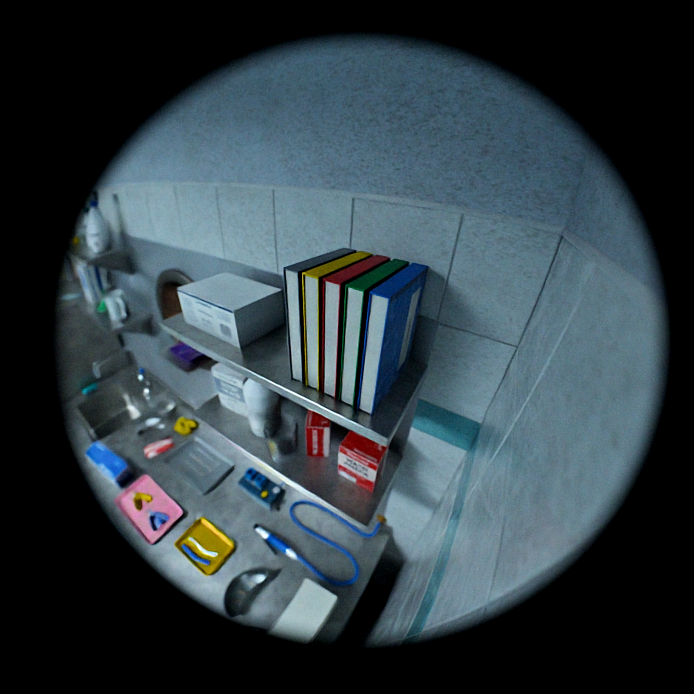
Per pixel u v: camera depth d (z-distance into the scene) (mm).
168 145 646
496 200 382
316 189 508
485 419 532
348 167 463
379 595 1412
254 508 1003
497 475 291
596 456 119
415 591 460
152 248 904
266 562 845
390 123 399
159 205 777
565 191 333
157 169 710
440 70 331
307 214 545
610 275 161
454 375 549
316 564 859
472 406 561
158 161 693
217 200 649
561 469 152
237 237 670
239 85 477
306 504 1042
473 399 552
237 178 588
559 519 128
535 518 157
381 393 439
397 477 795
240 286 614
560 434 173
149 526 864
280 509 1011
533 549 139
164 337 1180
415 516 847
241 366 512
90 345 1374
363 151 439
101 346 1438
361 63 370
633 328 122
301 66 410
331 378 442
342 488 643
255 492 1013
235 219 647
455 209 412
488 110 331
